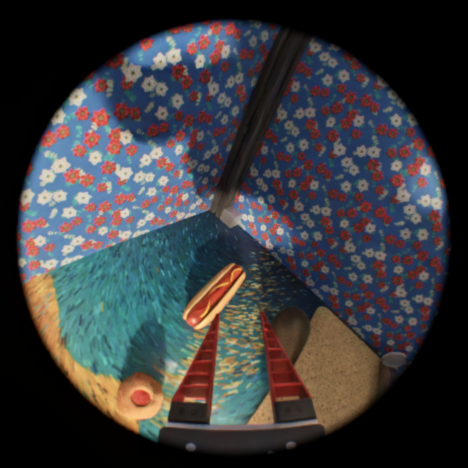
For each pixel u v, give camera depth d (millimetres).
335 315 413
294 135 343
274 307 370
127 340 242
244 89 304
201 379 135
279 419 100
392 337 349
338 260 375
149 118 227
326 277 405
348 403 275
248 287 380
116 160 233
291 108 327
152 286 309
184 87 229
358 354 355
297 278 451
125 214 307
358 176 302
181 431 92
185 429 94
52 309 224
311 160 341
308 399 109
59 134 160
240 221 503
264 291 388
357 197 314
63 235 241
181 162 322
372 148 274
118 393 187
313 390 277
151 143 255
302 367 300
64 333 213
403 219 279
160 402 198
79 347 211
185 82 225
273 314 358
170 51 182
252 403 242
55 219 217
